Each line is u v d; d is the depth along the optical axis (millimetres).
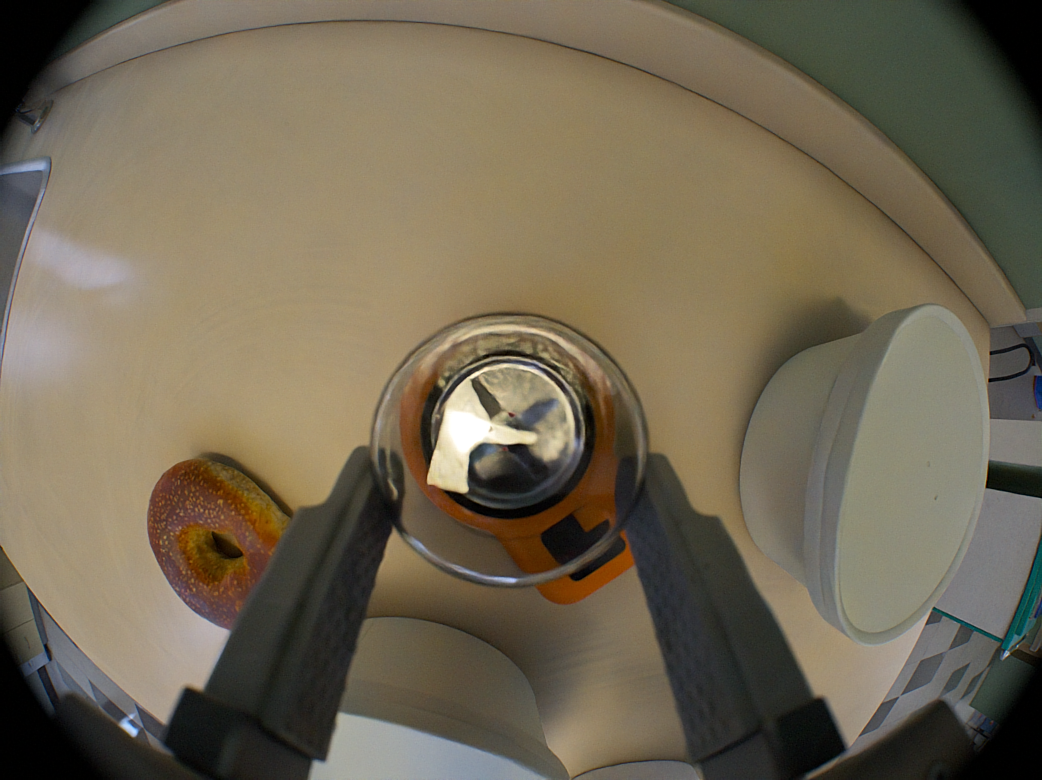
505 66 170
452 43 168
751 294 176
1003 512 504
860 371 101
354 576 63
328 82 163
